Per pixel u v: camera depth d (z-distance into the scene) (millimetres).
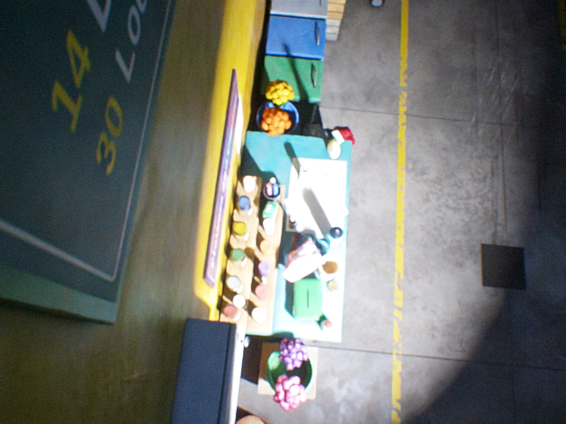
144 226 903
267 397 3012
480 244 3343
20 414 512
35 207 443
